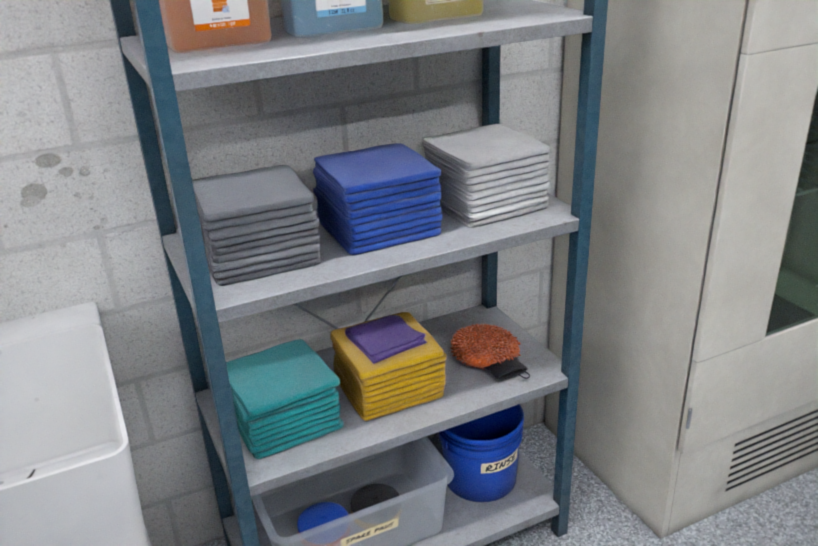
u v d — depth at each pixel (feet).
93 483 4.279
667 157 5.893
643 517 7.345
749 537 7.153
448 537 6.792
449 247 5.362
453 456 7.005
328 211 5.543
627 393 7.102
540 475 7.436
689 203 5.796
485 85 6.473
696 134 5.567
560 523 7.167
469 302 7.553
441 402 6.162
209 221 4.779
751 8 4.902
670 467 6.778
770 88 5.232
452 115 6.600
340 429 5.913
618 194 6.534
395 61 6.168
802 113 5.475
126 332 6.128
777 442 7.358
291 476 5.527
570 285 6.020
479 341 6.634
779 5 4.955
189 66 4.172
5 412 5.493
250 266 4.988
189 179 4.303
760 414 6.880
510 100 6.792
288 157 6.111
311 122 6.073
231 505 7.084
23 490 4.105
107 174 5.562
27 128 5.210
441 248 5.353
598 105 5.336
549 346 8.187
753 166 5.482
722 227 5.609
